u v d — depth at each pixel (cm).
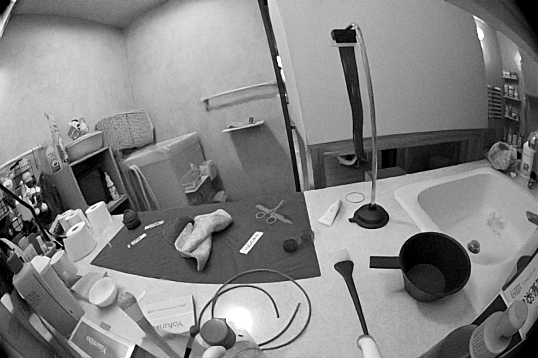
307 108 62.8
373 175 34.4
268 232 42.6
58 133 63.5
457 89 48.9
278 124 162.7
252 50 136.9
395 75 53.3
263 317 23.9
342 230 37.7
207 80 150.0
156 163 123.2
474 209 39.6
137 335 20.6
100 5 68.1
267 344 19.6
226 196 185.8
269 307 25.4
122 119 125.4
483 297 10.9
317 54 54.4
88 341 12.7
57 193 73.3
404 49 47.9
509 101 90.4
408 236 30.1
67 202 75.8
